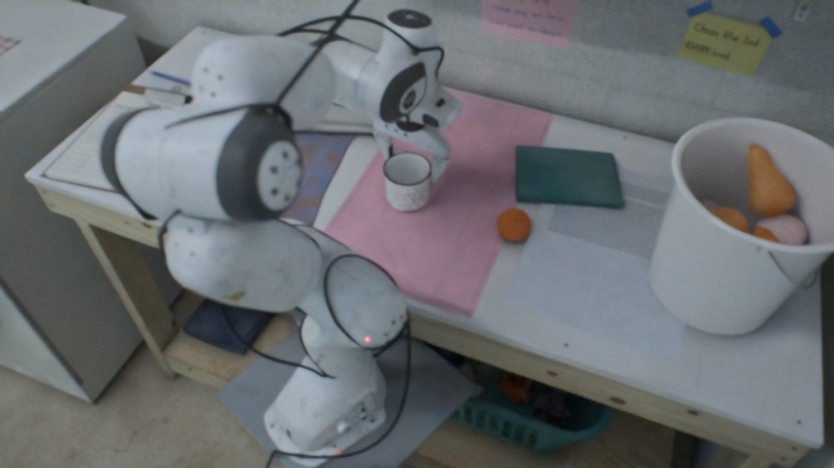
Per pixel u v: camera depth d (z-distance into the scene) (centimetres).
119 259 159.3
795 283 90.9
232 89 66.4
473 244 120.5
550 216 125.5
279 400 111.1
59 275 165.5
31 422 190.0
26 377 199.6
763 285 95.5
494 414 151.0
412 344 126.1
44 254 159.0
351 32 153.3
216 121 62.7
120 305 191.6
